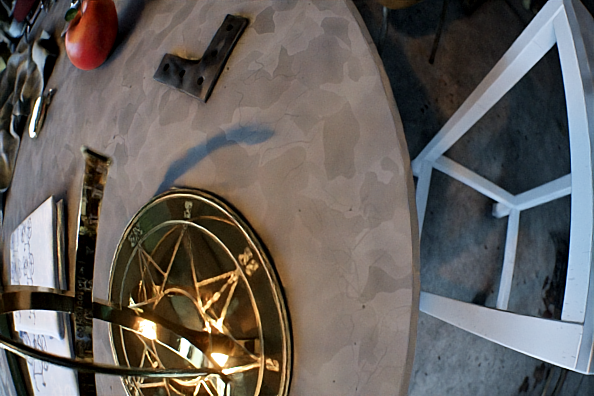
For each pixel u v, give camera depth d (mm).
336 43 162
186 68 148
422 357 876
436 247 930
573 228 171
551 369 828
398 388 138
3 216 108
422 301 518
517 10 1131
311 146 152
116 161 140
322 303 141
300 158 150
